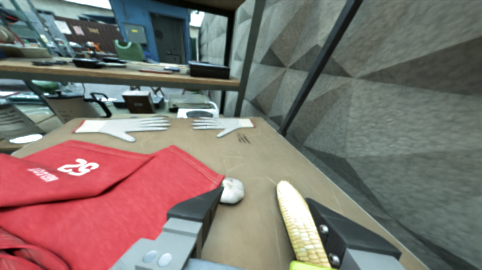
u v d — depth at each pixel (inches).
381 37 10.78
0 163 7.99
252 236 7.13
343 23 10.10
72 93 22.51
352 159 12.32
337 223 3.57
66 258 5.54
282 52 21.73
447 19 7.63
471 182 7.57
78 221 6.72
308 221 6.79
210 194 4.81
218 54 71.81
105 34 207.15
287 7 20.27
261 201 8.99
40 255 5.22
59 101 20.71
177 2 21.28
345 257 2.89
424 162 8.82
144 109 39.26
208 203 4.12
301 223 6.69
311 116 17.42
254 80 33.26
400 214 10.43
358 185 12.78
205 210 3.70
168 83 17.92
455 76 7.69
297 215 7.07
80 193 7.37
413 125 9.25
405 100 9.71
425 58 8.39
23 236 5.93
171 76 18.19
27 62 15.47
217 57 76.23
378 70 10.85
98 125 14.57
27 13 176.15
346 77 13.47
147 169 10.08
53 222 6.50
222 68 19.85
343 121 13.44
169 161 11.07
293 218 7.09
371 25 11.08
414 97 9.35
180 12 141.78
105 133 13.75
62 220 6.66
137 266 2.47
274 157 13.40
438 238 8.64
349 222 3.67
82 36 202.38
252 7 31.52
